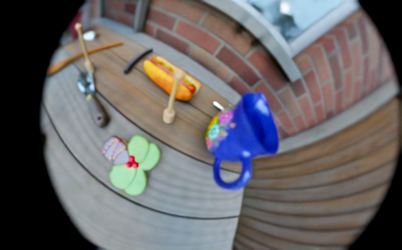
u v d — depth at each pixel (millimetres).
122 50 108
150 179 83
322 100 265
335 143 241
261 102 149
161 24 176
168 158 115
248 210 447
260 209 396
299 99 319
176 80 74
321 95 251
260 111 148
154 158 95
